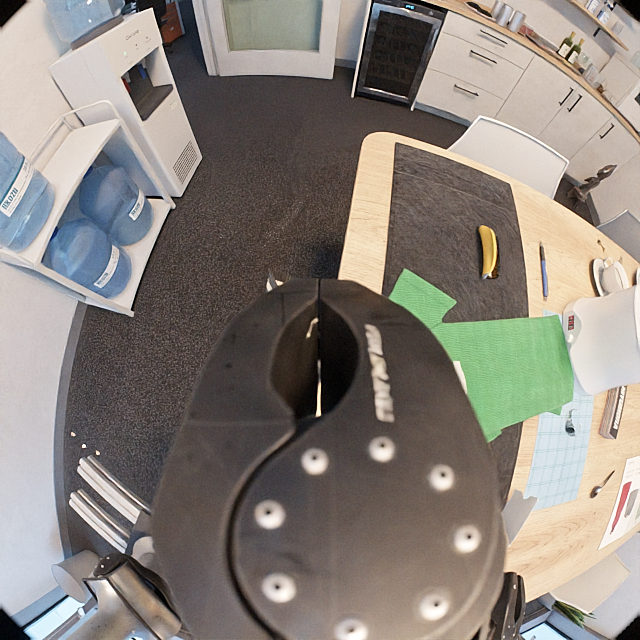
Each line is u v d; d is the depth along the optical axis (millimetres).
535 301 408
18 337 630
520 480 330
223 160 1312
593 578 283
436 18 778
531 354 376
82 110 569
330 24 1096
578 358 344
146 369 1027
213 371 59
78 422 924
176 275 1136
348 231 408
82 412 940
